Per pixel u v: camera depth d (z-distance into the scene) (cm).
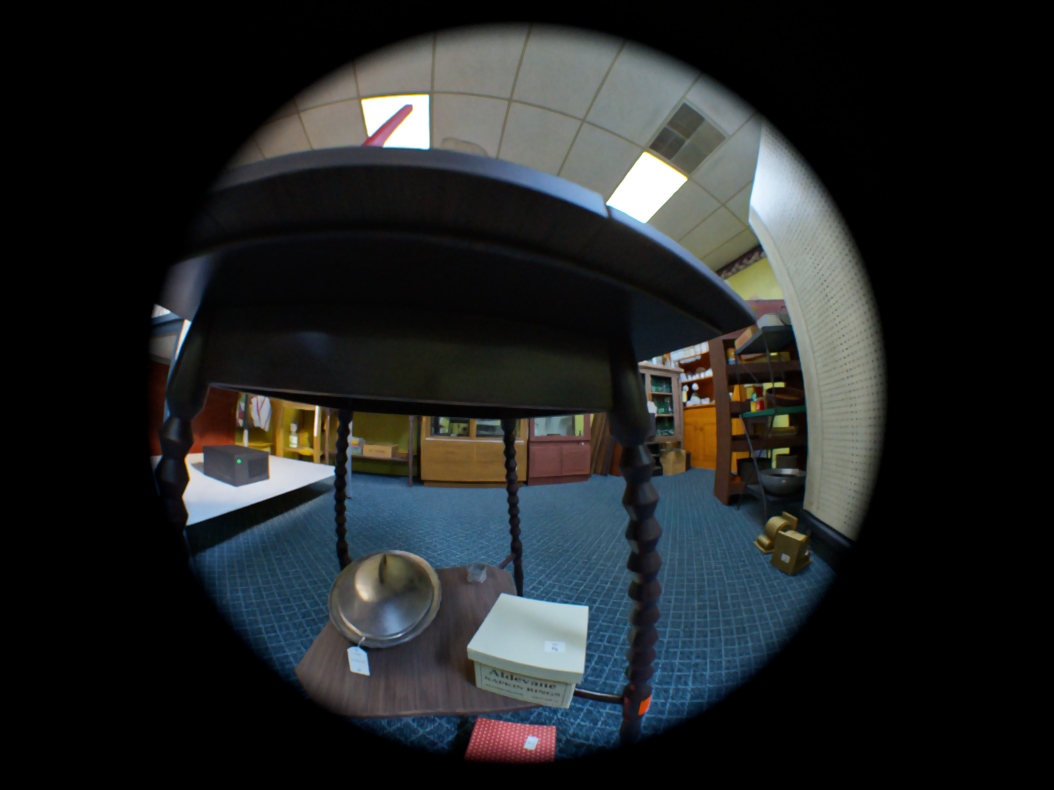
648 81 56.3
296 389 11.2
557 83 74.0
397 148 5.3
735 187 116.8
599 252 10.3
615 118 95.6
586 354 18.3
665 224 200.1
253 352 10.0
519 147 134.9
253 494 54.4
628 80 60.5
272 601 28.5
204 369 8.0
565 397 17.1
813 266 37.5
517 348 16.4
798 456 94.5
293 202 5.2
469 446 204.5
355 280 10.6
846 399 32.8
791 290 57.6
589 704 19.4
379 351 13.3
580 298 13.4
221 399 96.0
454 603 32.6
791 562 34.1
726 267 233.5
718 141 81.0
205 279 5.6
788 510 74.1
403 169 5.5
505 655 15.2
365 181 5.6
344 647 15.7
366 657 14.2
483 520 130.0
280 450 159.2
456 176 6.2
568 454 231.0
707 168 112.2
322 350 12.0
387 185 6.0
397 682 13.1
